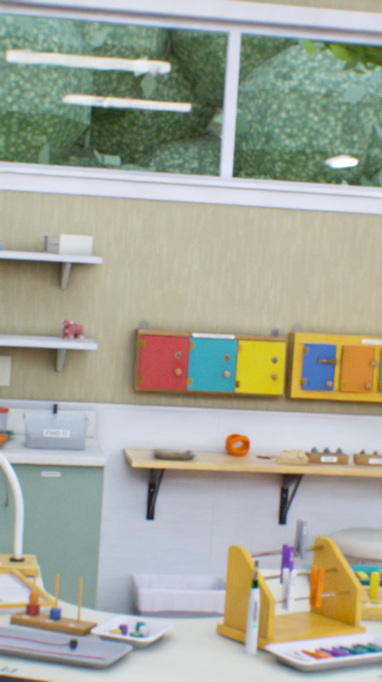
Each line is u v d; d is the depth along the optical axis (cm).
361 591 368.1
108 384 590.6
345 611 370.4
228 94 597.2
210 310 594.2
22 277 582.9
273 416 600.1
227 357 583.6
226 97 597.3
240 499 600.6
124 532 594.9
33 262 583.0
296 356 589.2
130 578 596.6
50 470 535.7
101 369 589.8
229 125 598.1
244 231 593.9
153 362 579.8
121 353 590.4
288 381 596.4
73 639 340.5
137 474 594.0
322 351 588.9
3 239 580.8
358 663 341.6
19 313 583.7
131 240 587.8
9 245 581.3
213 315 594.6
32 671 322.4
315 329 600.8
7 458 530.5
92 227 585.3
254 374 585.7
